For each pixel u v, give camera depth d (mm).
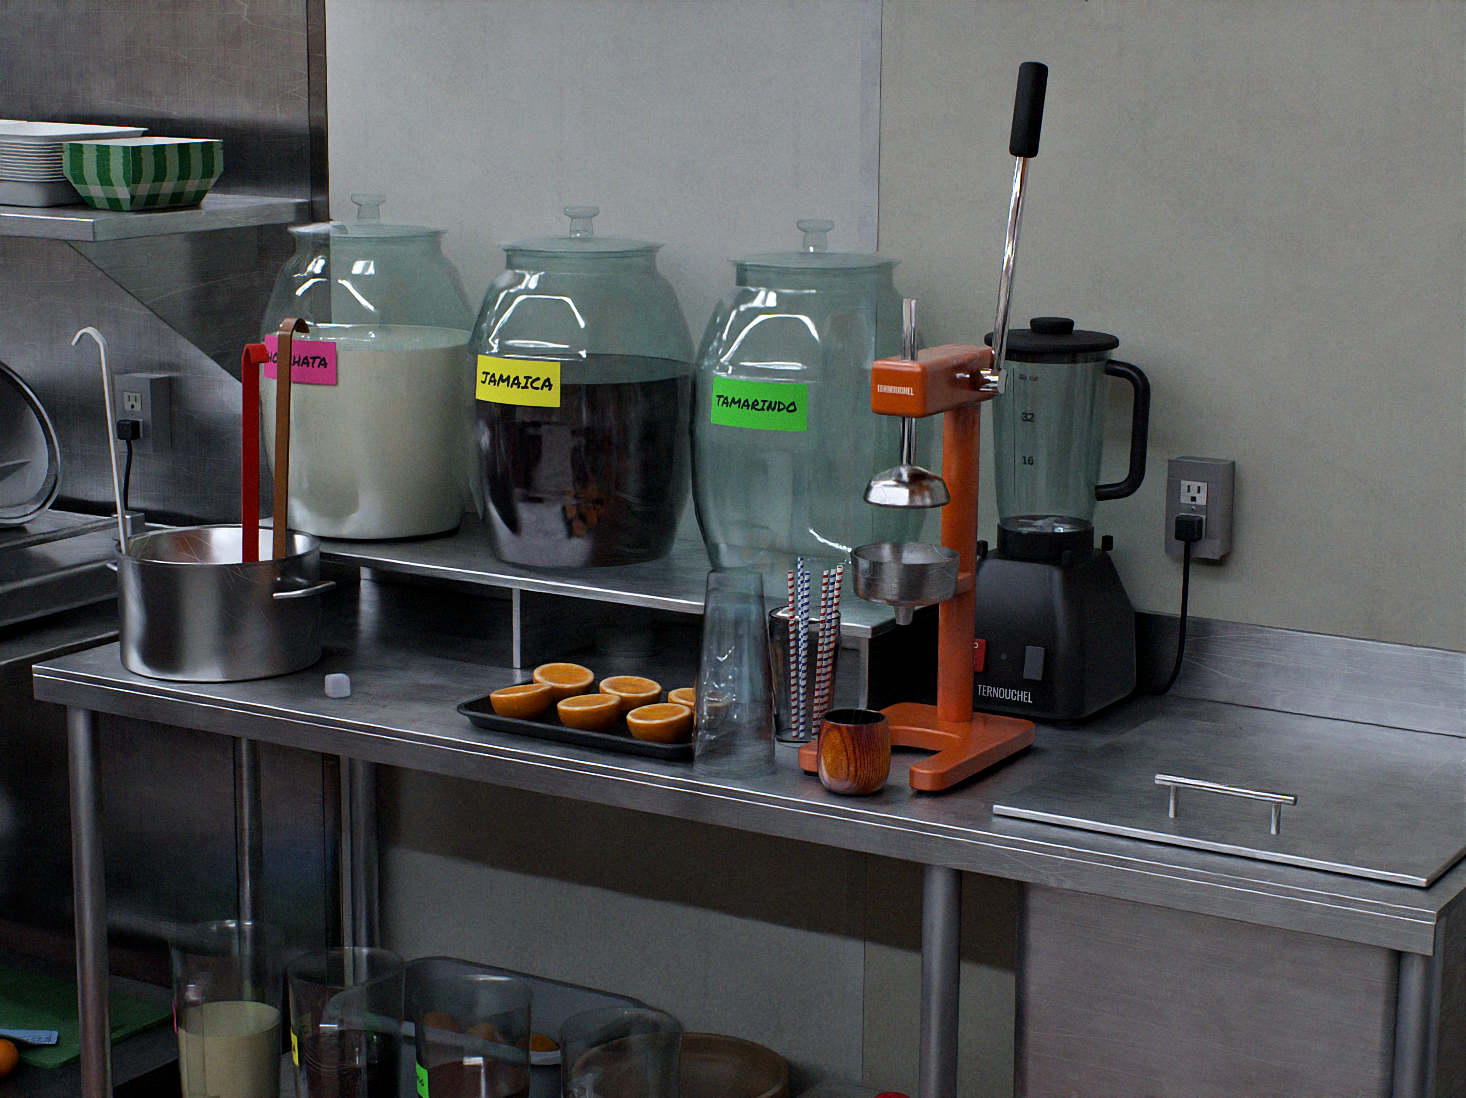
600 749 3201
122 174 3764
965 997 3706
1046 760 3173
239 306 4083
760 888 3844
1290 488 3359
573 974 4033
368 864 4121
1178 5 3331
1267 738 3228
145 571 3475
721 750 3201
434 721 3314
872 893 3753
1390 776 3078
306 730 3351
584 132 3787
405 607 3914
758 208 3669
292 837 4262
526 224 3860
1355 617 3344
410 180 3949
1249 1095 2878
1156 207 3387
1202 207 3358
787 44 3607
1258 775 3077
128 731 4400
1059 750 3215
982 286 3523
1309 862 2786
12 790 4555
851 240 3607
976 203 3508
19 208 3836
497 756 3210
